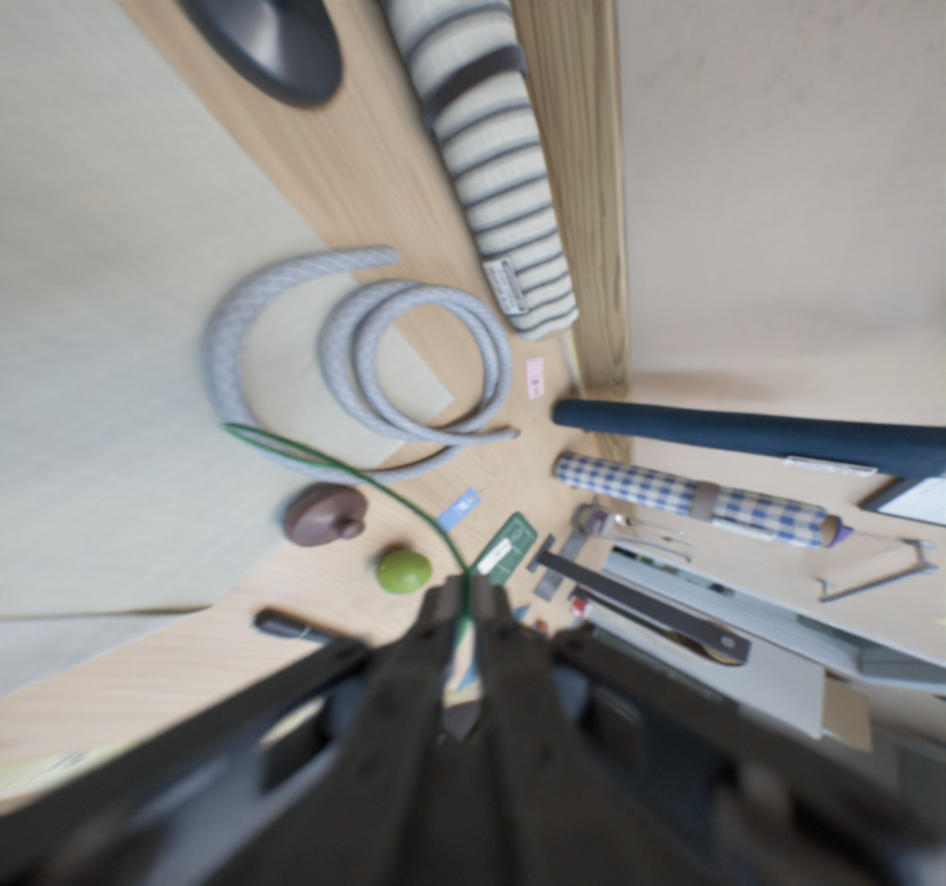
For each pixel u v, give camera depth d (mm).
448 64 187
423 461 334
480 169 229
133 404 165
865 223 286
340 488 252
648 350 516
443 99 200
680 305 429
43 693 171
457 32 177
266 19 148
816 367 412
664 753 54
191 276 168
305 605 281
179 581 203
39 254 132
